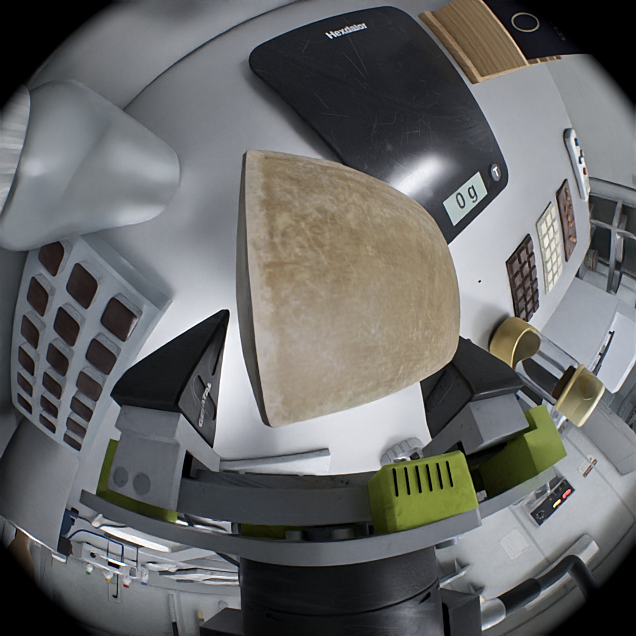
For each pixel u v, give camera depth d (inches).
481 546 50.39
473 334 10.73
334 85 4.18
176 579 26.91
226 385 8.18
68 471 6.35
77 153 3.00
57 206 3.69
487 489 2.45
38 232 3.44
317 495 2.00
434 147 5.56
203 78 3.64
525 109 5.60
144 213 5.05
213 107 4.24
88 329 5.74
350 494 2.02
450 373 2.96
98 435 7.55
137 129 3.79
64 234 4.21
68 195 3.75
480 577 40.08
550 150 6.97
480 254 8.67
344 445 11.70
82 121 2.23
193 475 2.26
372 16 2.82
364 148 5.24
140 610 13.01
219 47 3.15
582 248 11.81
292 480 2.45
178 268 6.05
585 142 18.19
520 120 5.93
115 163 4.03
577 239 11.00
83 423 6.28
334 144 5.04
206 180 5.22
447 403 2.93
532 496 48.64
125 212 4.82
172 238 5.63
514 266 9.21
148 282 5.92
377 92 4.45
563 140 6.73
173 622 14.82
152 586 21.19
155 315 6.40
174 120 4.08
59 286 4.76
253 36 3.18
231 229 6.03
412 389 11.09
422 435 13.77
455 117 5.12
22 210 2.20
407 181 5.93
